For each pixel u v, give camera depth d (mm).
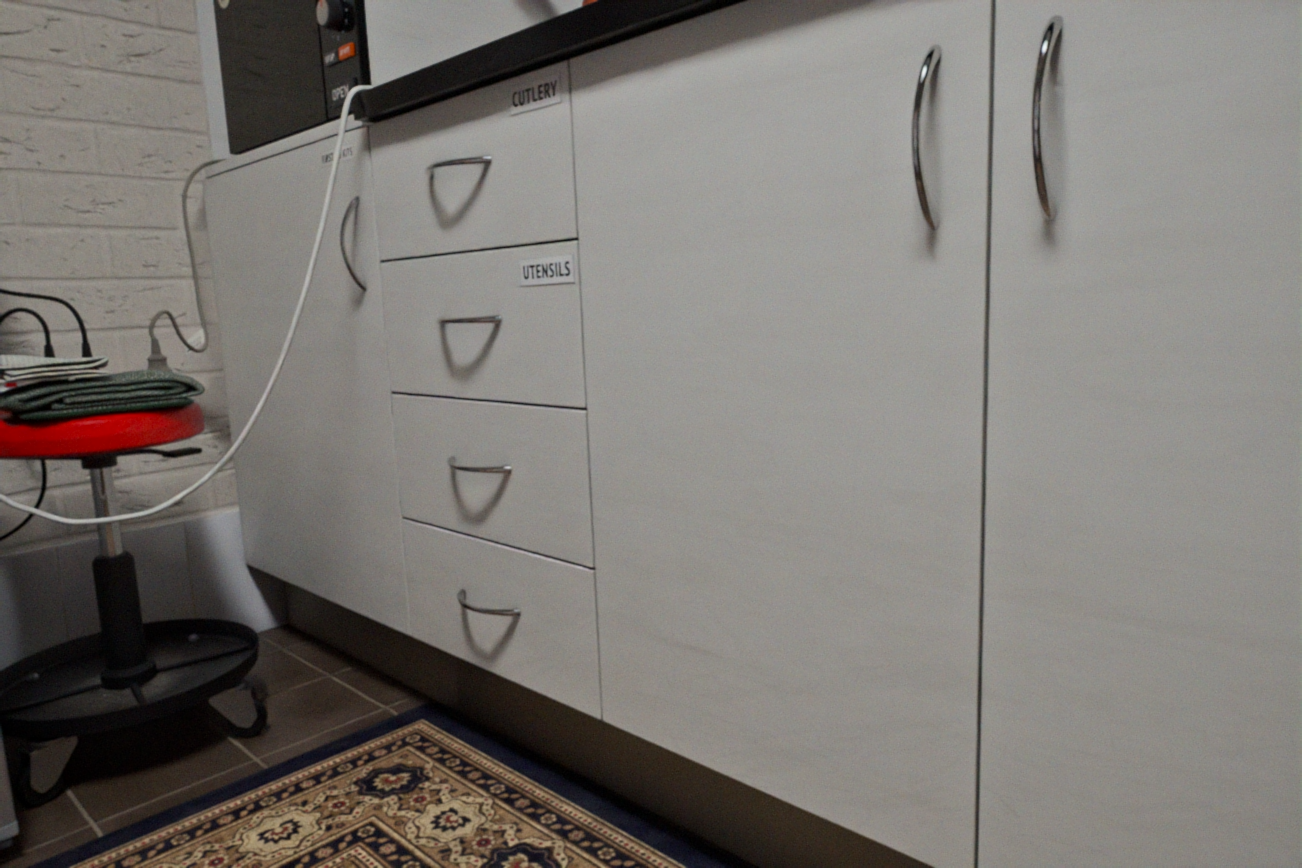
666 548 882
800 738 797
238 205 1477
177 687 1264
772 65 719
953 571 670
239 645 1416
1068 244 581
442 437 1140
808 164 709
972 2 602
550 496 1001
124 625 1263
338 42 1233
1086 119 563
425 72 1021
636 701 946
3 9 1358
